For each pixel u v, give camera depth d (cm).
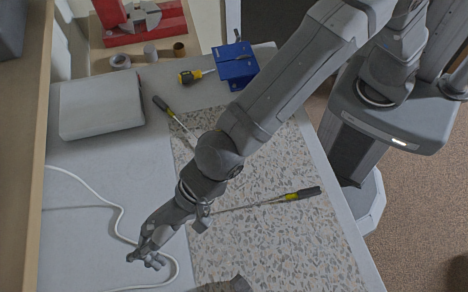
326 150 139.9
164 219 51.3
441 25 75.4
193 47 119.4
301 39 43.6
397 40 55.8
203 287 66.1
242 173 79.4
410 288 147.4
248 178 78.7
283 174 79.2
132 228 72.6
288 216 73.7
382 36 59.2
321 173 79.4
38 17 40.4
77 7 135.0
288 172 79.5
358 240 70.9
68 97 86.6
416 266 152.3
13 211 27.3
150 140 84.6
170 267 68.3
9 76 35.3
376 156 124.2
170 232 51.4
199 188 48.1
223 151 44.7
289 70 43.3
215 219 73.5
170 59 116.3
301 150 82.7
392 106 83.9
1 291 24.1
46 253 69.9
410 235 159.9
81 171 80.1
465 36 74.9
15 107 33.1
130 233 72.0
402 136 81.0
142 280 67.0
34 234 27.2
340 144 131.1
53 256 69.6
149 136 85.3
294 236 71.4
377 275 67.1
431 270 151.3
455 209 166.6
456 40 76.6
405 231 160.9
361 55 94.5
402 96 80.5
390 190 172.3
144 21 118.9
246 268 68.0
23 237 26.2
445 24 75.3
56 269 68.2
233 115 45.0
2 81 34.9
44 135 32.9
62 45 115.8
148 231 52.6
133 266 68.4
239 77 89.1
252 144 45.5
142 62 115.7
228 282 66.6
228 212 74.3
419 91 86.5
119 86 88.4
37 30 39.1
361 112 83.4
